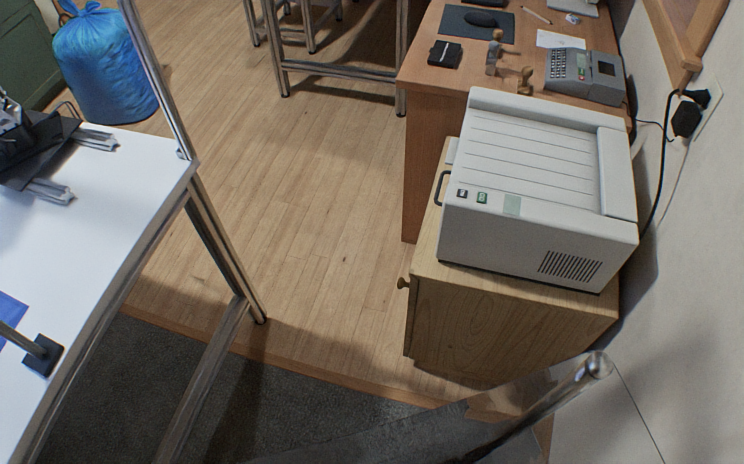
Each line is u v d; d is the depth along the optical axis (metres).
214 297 1.564
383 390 1.365
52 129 0.896
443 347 1.223
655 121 0.911
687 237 0.682
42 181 0.820
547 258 0.828
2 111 0.769
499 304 0.946
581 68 1.053
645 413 0.673
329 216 1.773
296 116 2.134
